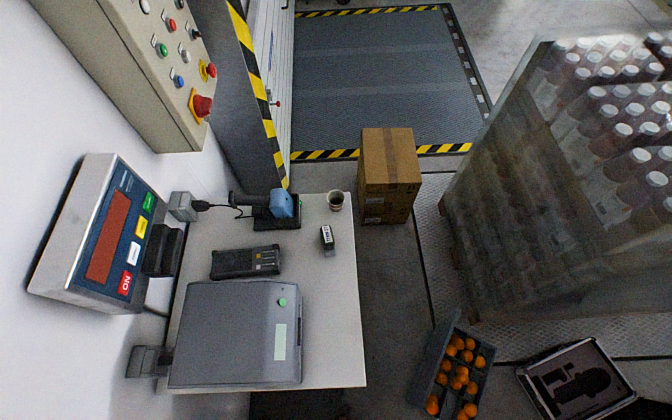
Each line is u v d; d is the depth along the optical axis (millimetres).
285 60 2285
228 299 657
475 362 1573
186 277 878
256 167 1450
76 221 495
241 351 607
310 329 799
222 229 949
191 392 740
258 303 651
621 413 1391
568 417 1427
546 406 1423
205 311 647
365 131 1760
